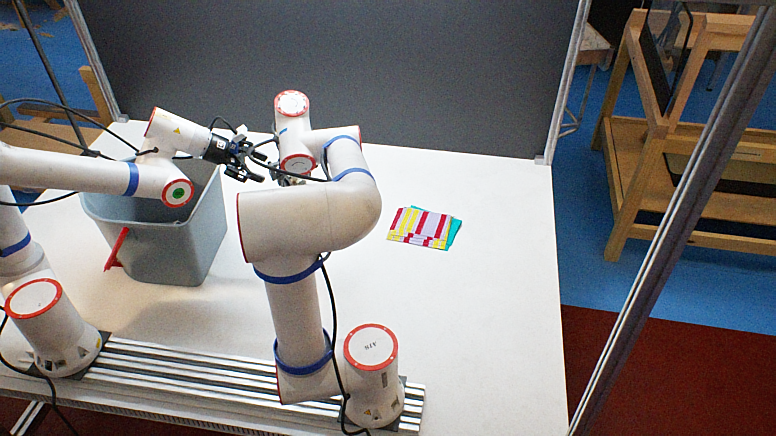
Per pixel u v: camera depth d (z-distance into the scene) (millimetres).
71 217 1829
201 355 1408
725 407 2191
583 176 3264
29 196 3141
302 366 1091
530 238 1752
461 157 2068
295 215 858
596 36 2895
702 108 3808
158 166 1338
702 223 2965
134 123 2241
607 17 4364
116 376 1367
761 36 556
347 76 1954
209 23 1910
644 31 2683
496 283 1615
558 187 3190
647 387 2254
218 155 1408
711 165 669
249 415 1321
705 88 4005
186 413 1324
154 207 1751
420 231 1752
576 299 2587
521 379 1385
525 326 1503
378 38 1839
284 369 1094
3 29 4749
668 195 2747
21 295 1269
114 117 2236
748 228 2936
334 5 1790
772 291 2622
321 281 1622
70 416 2169
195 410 1330
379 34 1829
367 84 1962
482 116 1969
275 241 859
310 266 928
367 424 1244
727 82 616
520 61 1808
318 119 2099
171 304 1562
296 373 1089
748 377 2288
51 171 1110
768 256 2787
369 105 2019
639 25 2883
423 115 2008
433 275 1638
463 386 1371
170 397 1352
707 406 2194
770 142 3075
